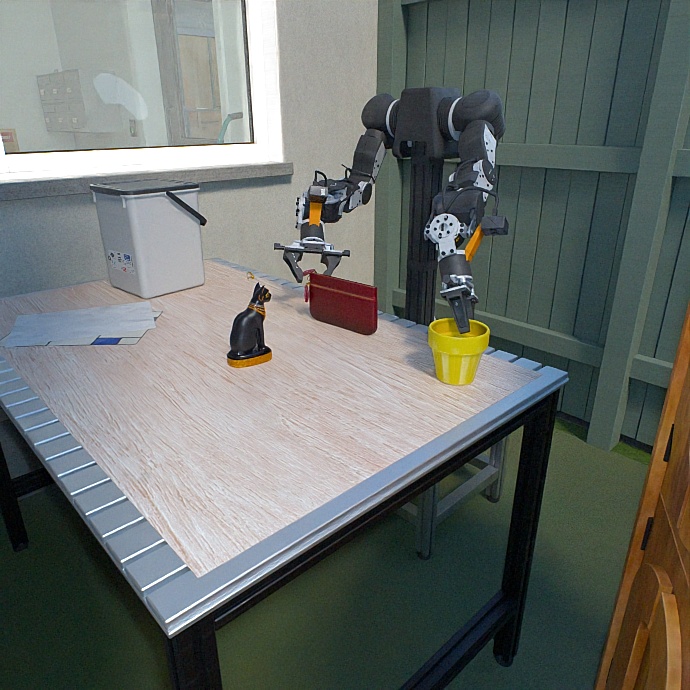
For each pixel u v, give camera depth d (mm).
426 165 1409
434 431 822
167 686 1235
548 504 1804
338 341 1151
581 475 1948
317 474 725
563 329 2179
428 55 2294
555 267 2139
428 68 2310
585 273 2059
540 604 1436
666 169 1694
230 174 2005
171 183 1450
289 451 775
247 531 626
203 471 732
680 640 656
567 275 2108
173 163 1971
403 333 1191
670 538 741
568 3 1861
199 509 662
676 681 640
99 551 1620
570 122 1953
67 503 1822
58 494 1866
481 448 869
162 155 1935
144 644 1334
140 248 1362
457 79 2223
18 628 1377
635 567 880
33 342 1150
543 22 1925
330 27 2171
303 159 2257
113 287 1525
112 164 1829
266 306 1365
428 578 1519
